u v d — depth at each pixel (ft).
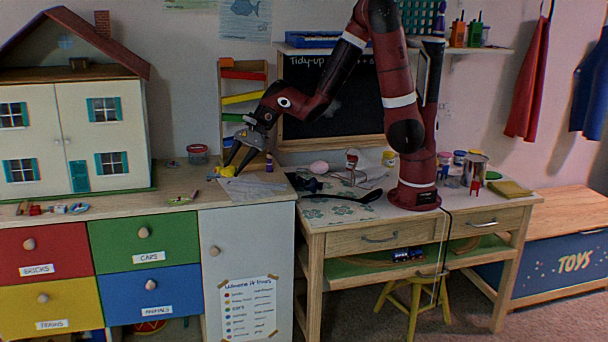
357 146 6.912
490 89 7.526
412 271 5.874
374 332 7.078
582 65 7.884
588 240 7.407
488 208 5.897
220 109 5.864
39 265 4.834
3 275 4.758
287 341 6.213
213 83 6.209
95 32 5.136
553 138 8.324
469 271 7.623
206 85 6.192
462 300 7.841
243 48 6.154
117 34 5.642
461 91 7.377
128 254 5.089
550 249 7.192
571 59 7.795
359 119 6.998
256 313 5.885
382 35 4.553
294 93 5.333
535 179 8.561
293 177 6.209
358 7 4.927
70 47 5.360
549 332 7.100
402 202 5.806
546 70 7.721
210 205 5.153
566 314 7.504
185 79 6.084
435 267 5.967
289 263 5.751
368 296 7.899
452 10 6.818
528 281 7.317
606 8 7.431
